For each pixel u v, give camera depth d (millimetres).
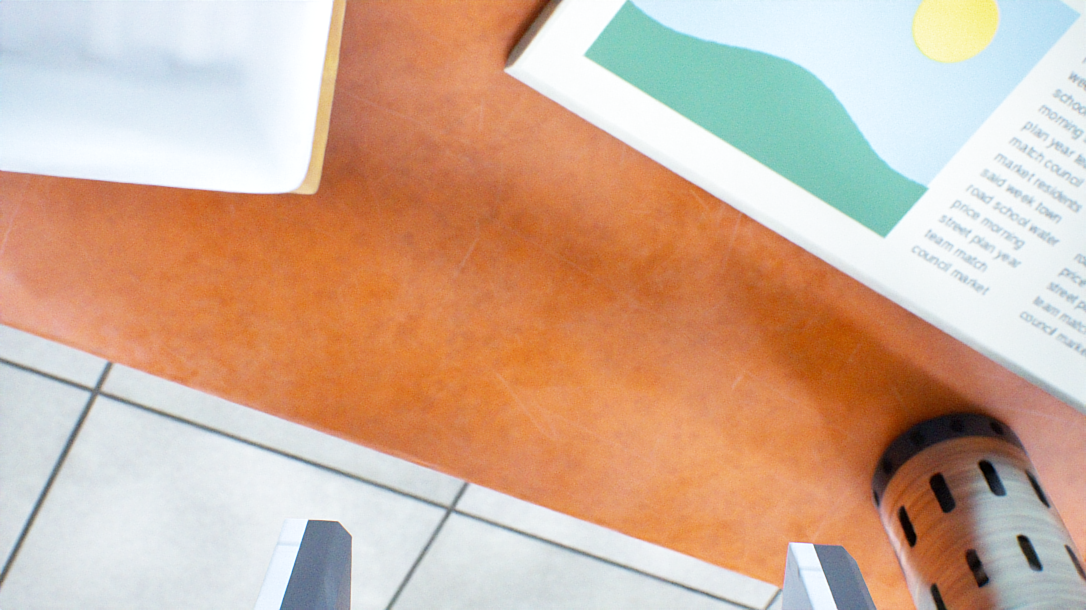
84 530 1604
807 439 680
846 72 594
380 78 586
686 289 640
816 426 677
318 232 612
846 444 683
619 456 674
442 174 606
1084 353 662
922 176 617
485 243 622
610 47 580
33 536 1601
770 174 610
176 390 1541
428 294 629
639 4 573
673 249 631
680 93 591
